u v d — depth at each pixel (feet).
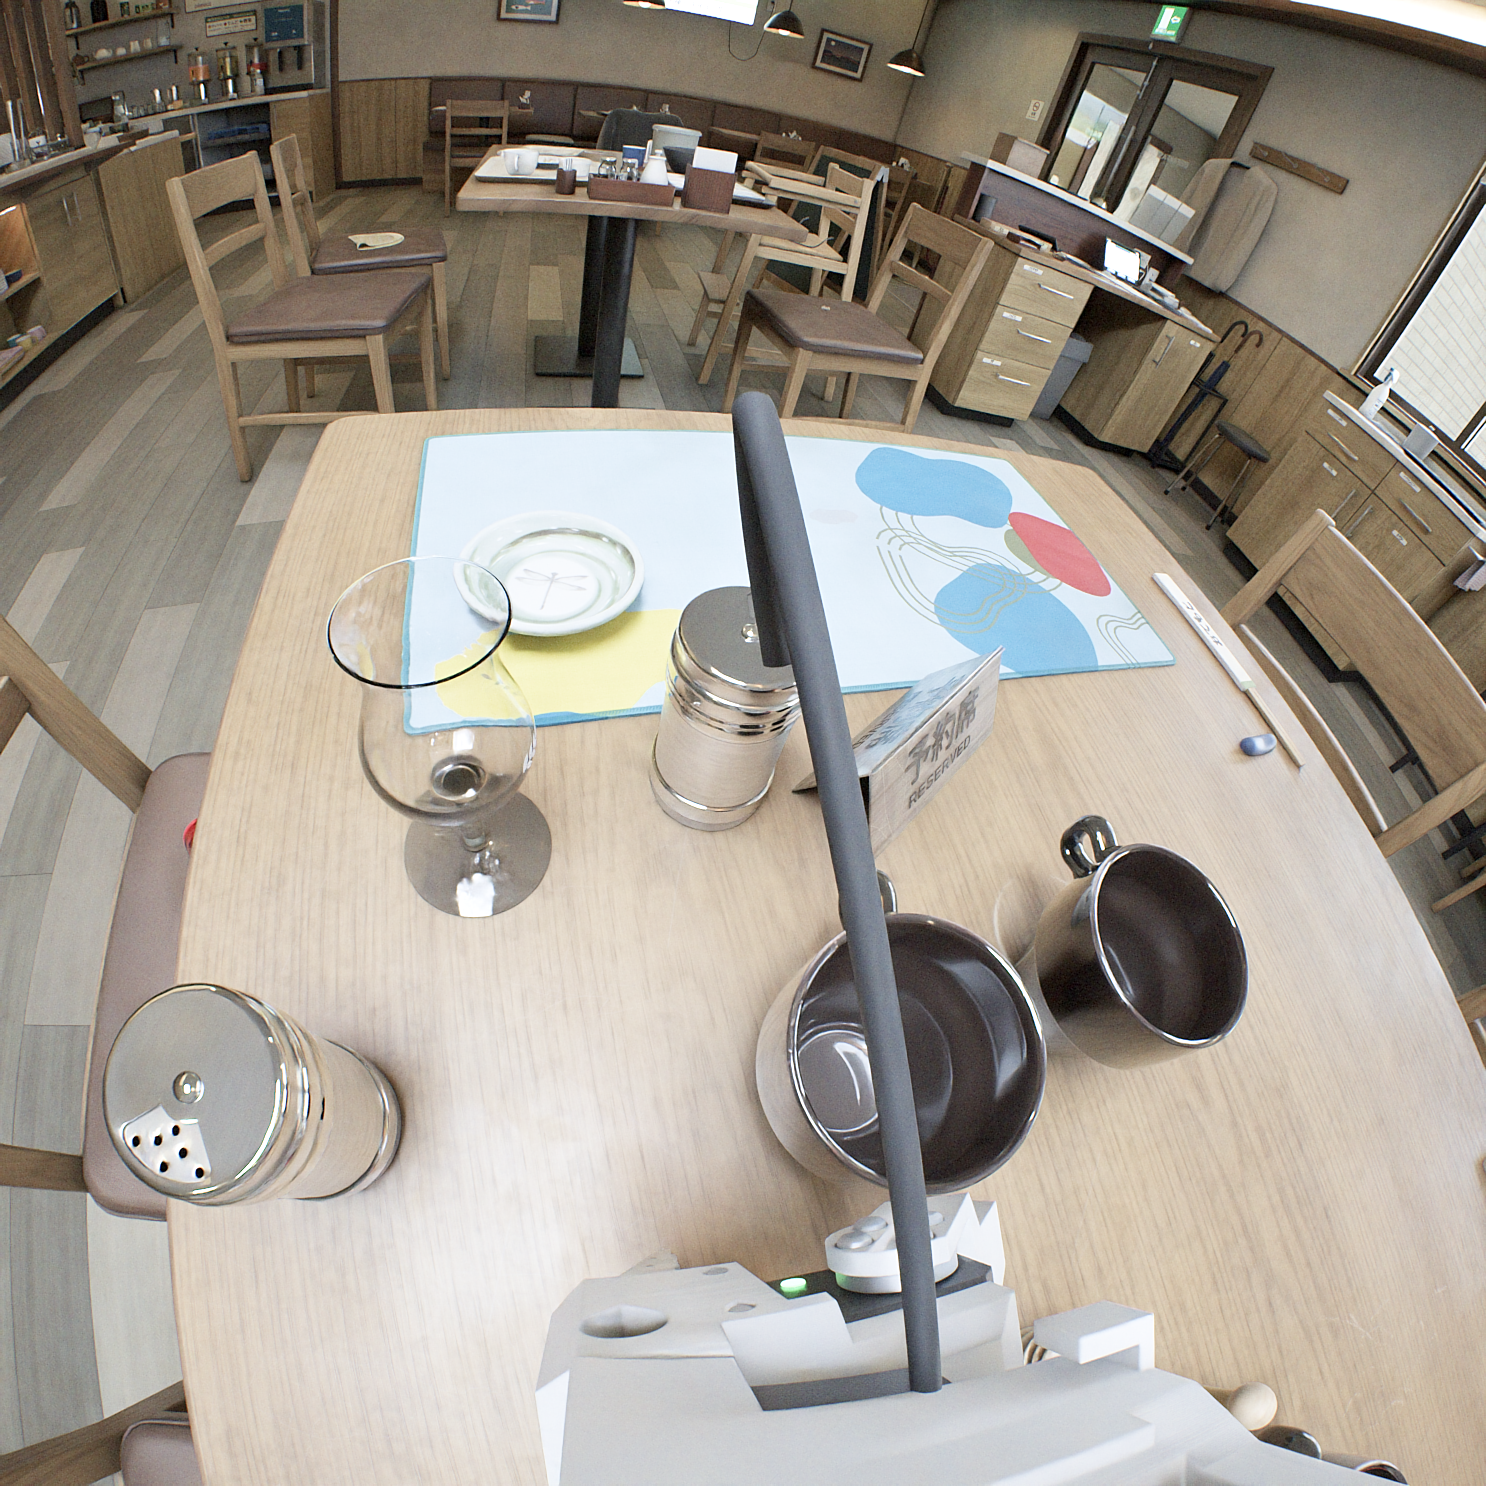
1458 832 5.627
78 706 1.317
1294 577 2.178
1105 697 1.264
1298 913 1.032
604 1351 0.188
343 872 0.733
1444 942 4.393
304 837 0.744
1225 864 1.063
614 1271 0.547
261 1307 0.426
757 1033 0.737
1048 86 9.429
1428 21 2.776
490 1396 0.439
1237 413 8.151
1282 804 1.215
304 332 3.623
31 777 2.662
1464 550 4.610
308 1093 0.376
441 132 11.918
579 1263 0.545
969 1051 0.619
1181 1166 0.707
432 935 0.718
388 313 3.822
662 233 11.867
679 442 1.474
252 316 3.571
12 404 4.742
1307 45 4.512
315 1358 0.413
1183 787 1.160
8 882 2.301
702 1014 0.738
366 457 1.238
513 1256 0.534
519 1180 0.583
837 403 7.398
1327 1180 0.707
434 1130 0.591
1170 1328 0.564
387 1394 0.413
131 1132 0.295
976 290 6.810
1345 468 5.759
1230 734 1.312
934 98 12.867
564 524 1.107
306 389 5.374
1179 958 0.726
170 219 7.114
